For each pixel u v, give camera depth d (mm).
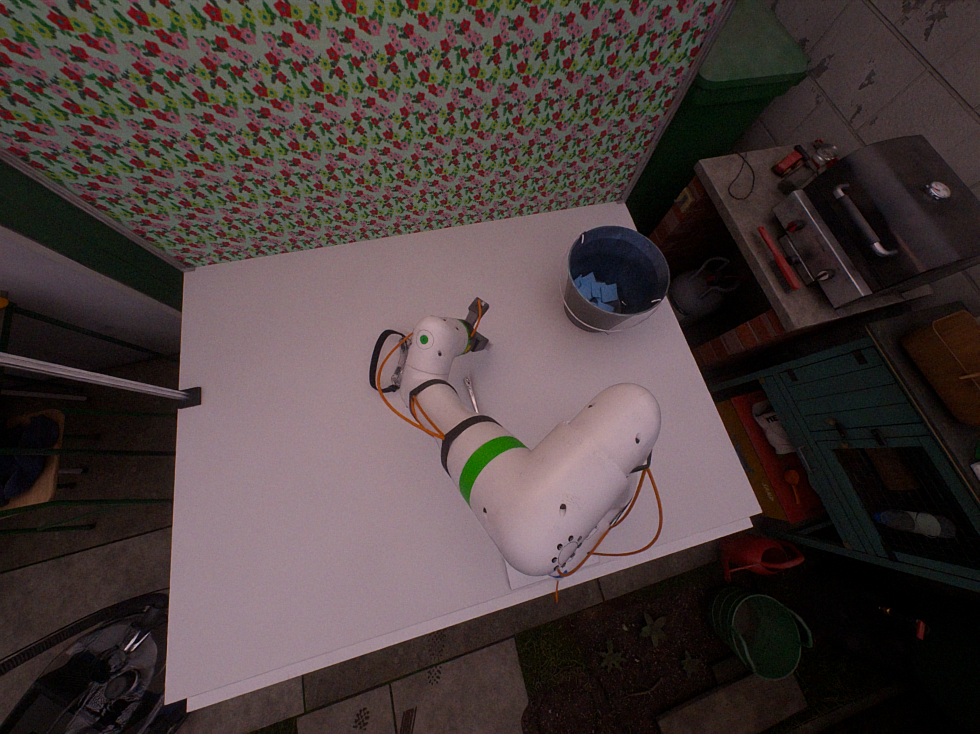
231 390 974
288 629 805
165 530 1481
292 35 615
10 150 676
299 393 985
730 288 1561
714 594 1524
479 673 1396
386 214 1079
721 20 756
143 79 622
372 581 848
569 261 916
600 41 752
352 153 857
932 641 1083
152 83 631
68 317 1283
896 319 1014
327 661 794
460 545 888
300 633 805
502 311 1117
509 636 1446
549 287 1159
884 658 1238
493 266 1170
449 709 1352
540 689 1389
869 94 1218
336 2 588
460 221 1196
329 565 853
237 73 648
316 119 760
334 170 889
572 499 348
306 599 827
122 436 1590
